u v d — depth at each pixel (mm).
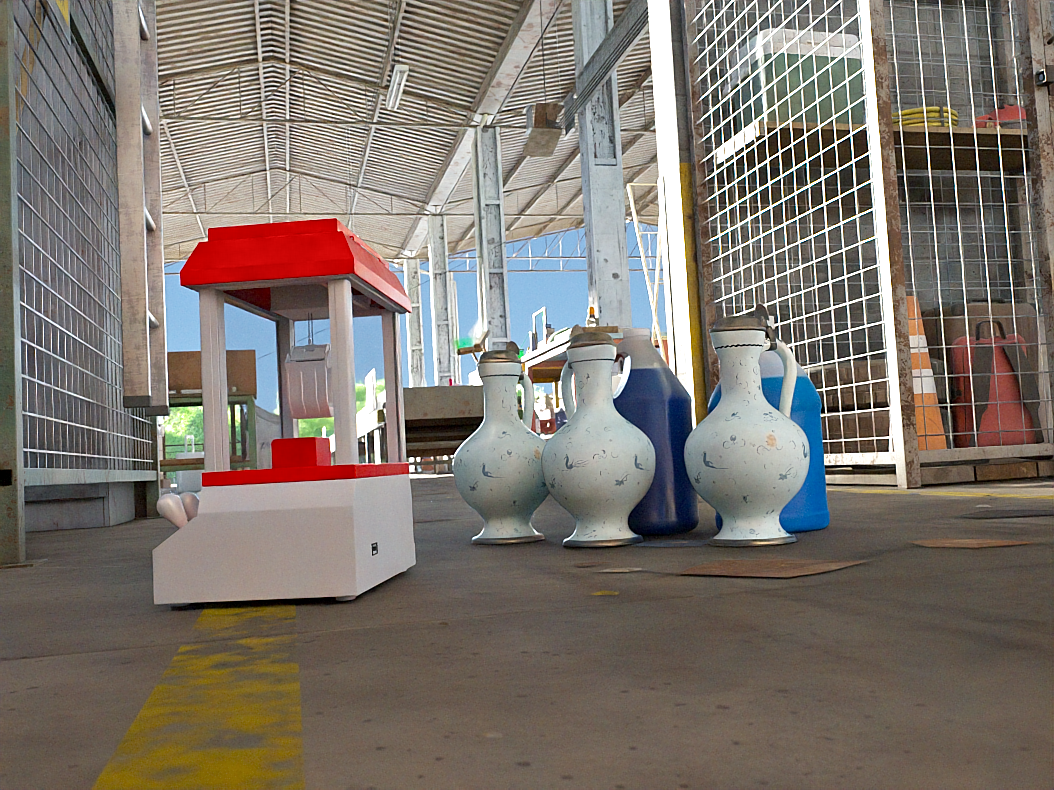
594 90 11887
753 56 3269
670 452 1407
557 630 679
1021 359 3100
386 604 856
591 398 1305
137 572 1287
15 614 926
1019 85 3901
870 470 2576
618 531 1286
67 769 411
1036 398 3086
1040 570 844
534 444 1418
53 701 542
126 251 2440
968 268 3783
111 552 1686
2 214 1515
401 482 1073
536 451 1412
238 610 865
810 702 453
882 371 2939
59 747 446
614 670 543
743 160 3442
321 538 875
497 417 1444
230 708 500
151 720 484
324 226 915
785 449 1162
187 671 606
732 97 3492
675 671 532
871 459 2501
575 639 642
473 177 19526
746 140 3174
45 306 2672
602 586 896
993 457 2421
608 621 705
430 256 26176
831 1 3729
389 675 562
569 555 1199
